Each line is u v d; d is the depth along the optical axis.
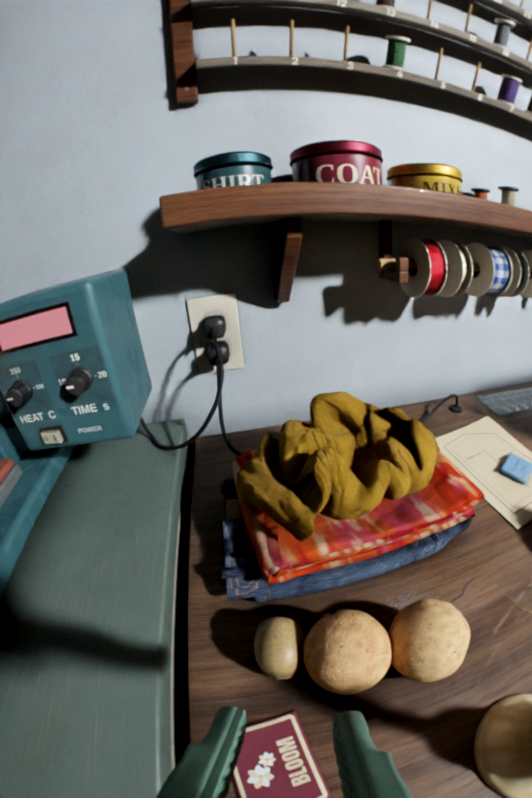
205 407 0.507
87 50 0.220
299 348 0.482
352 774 0.050
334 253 0.418
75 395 0.250
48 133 0.271
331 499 0.243
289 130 0.326
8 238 0.327
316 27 0.245
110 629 0.198
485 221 0.281
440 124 0.328
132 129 0.296
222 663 0.207
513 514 0.293
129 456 0.406
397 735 0.139
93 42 0.216
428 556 0.276
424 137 0.339
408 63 0.276
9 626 0.184
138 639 0.192
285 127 0.323
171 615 0.232
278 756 0.137
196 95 0.276
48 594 0.220
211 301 0.424
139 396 0.310
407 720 0.147
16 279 0.358
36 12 0.165
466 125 0.328
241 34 0.245
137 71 0.254
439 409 0.513
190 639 0.226
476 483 0.350
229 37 0.246
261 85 0.289
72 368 0.238
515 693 0.138
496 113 0.314
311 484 0.250
